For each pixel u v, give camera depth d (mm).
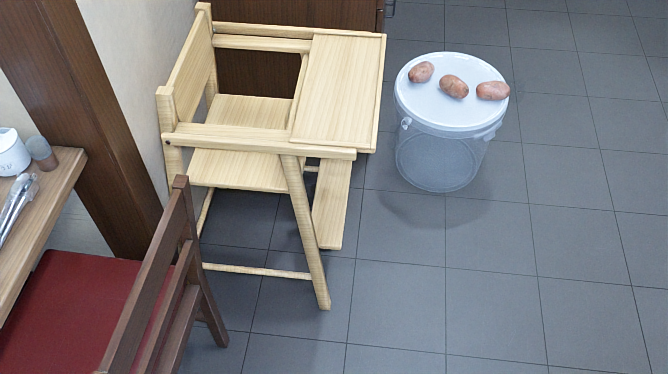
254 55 1829
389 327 1738
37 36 1004
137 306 935
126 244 1564
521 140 2217
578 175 2106
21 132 1245
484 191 2062
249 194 2060
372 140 1215
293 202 1405
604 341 1706
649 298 1794
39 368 1215
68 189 1189
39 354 1235
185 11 1633
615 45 2577
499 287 1821
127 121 1325
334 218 1623
